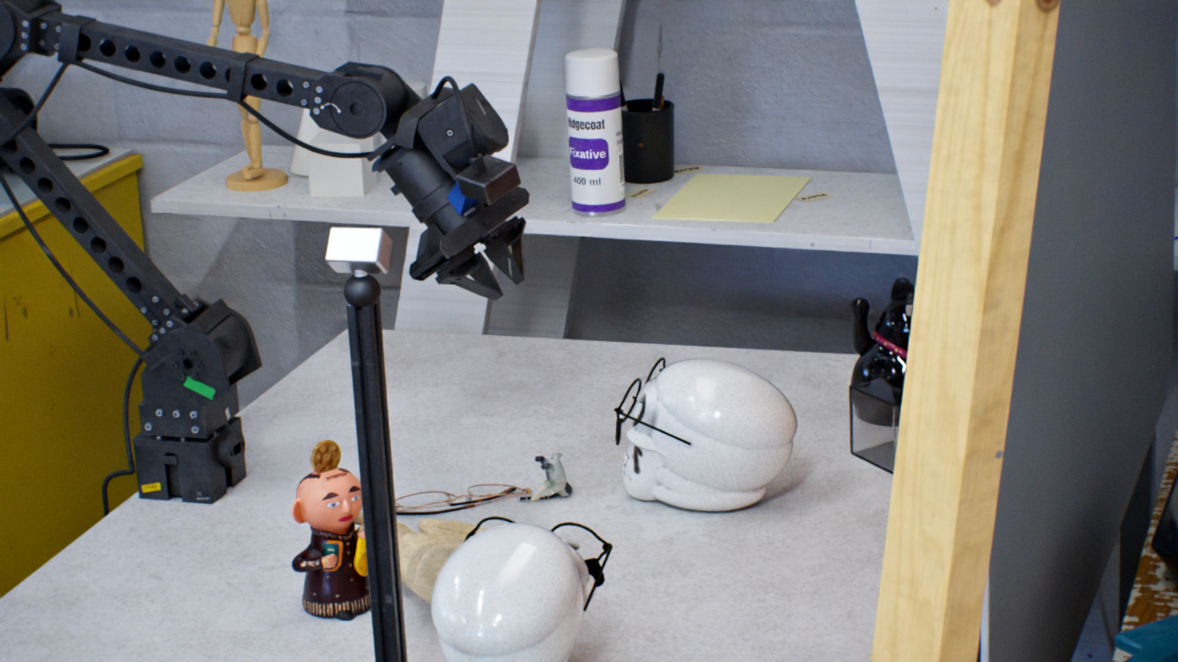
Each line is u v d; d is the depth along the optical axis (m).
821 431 2.914
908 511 1.010
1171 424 3.560
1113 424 2.566
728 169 3.531
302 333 3.996
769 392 2.673
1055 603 2.262
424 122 2.609
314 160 3.482
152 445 2.795
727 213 3.320
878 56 3.098
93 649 2.459
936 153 0.987
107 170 3.895
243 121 3.561
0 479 3.706
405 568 2.451
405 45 3.794
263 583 2.589
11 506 3.736
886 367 2.905
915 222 3.143
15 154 2.766
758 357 3.162
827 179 3.459
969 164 0.971
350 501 2.478
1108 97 2.420
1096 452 2.460
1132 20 2.558
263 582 2.591
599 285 3.800
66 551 2.690
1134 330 2.686
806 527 2.657
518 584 2.238
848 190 3.403
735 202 3.366
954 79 0.976
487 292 2.648
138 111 3.983
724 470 2.657
